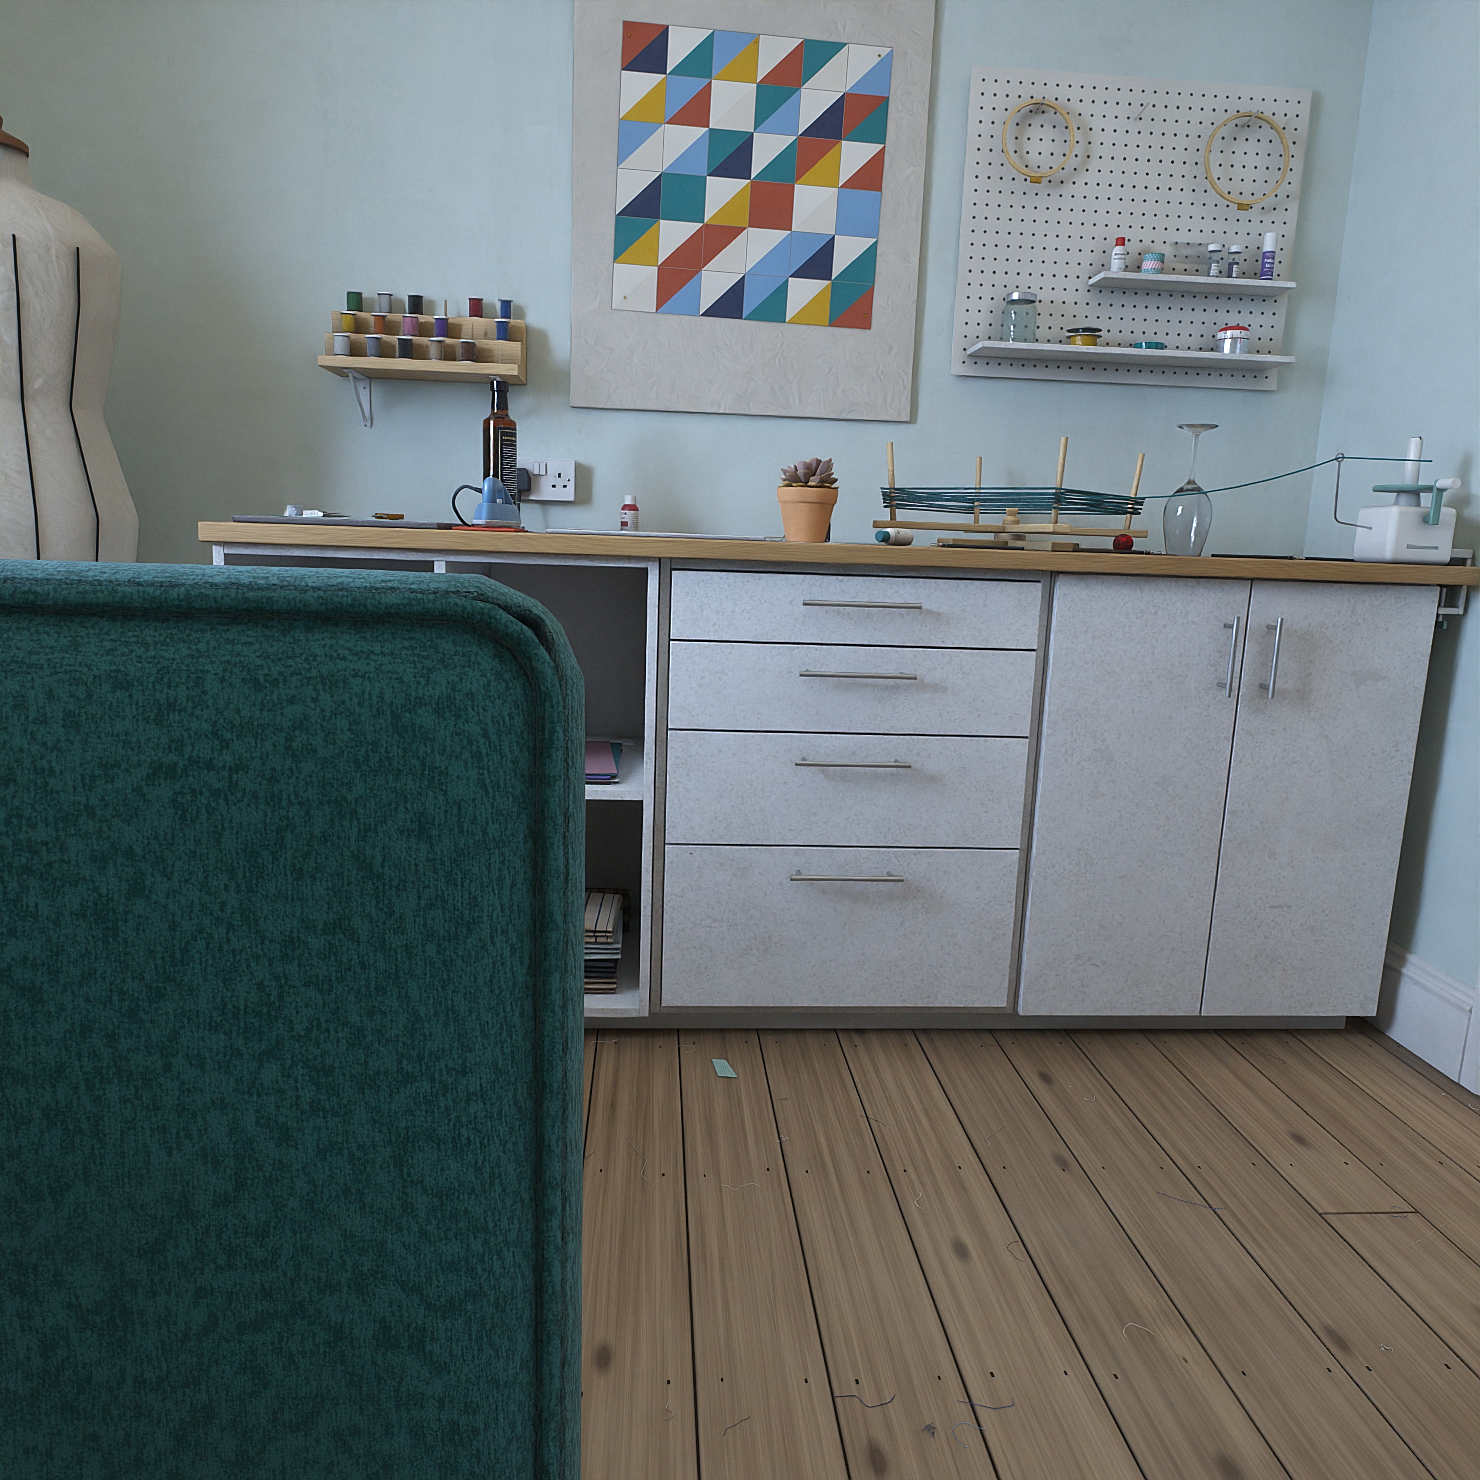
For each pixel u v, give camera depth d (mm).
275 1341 210
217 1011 203
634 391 2267
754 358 2273
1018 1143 1679
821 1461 1087
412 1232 215
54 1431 206
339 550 1770
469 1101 217
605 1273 1352
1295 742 1951
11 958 193
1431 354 2058
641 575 2318
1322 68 2265
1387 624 1923
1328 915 2018
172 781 199
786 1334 1258
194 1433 209
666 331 2250
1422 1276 1401
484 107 2163
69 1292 202
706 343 2260
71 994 196
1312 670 1929
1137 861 1970
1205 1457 1108
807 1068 1895
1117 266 2236
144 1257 204
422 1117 214
